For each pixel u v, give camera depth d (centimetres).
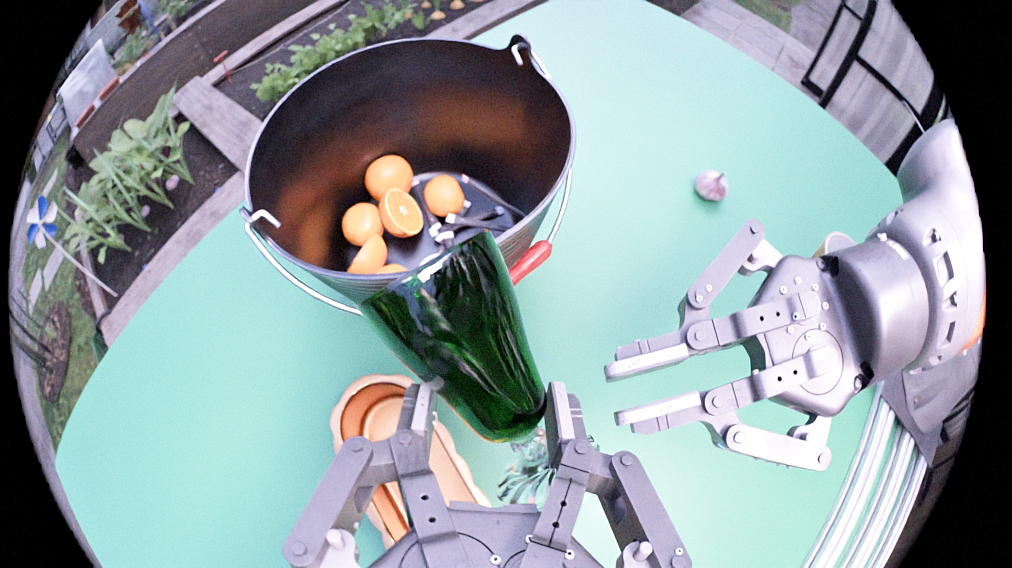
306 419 46.6
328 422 46.6
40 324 129.4
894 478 36.3
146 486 40.4
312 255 43.6
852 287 14.1
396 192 54.6
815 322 15.5
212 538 38.7
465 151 57.4
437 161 59.7
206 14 188.0
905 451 37.8
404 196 55.8
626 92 72.1
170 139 100.9
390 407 46.6
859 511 35.3
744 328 15.8
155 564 34.9
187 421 45.4
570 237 57.7
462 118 52.7
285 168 41.7
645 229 58.5
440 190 53.2
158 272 100.9
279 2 232.0
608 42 80.2
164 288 54.0
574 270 55.5
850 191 64.4
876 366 12.9
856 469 40.3
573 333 51.7
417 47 44.3
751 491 42.3
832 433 44.6
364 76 45.3
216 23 200.9
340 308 33.7
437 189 53.3
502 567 10.9
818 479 41.9
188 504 40.3
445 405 47.8
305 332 51.4
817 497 40.8
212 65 222.7
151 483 40.7
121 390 46.3
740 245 17.4
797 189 63.4
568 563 11.1
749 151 66.8
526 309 53.1
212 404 46.7
